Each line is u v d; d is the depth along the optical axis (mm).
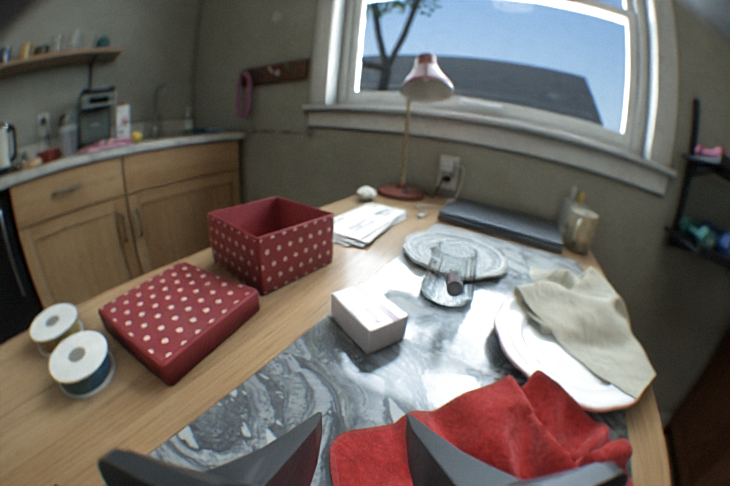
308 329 307
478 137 848
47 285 633
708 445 311
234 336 279
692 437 429
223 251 386
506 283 430
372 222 618
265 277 347
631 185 642
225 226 362
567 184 759
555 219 811
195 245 1304
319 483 150
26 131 642
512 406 190
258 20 1113
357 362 264
